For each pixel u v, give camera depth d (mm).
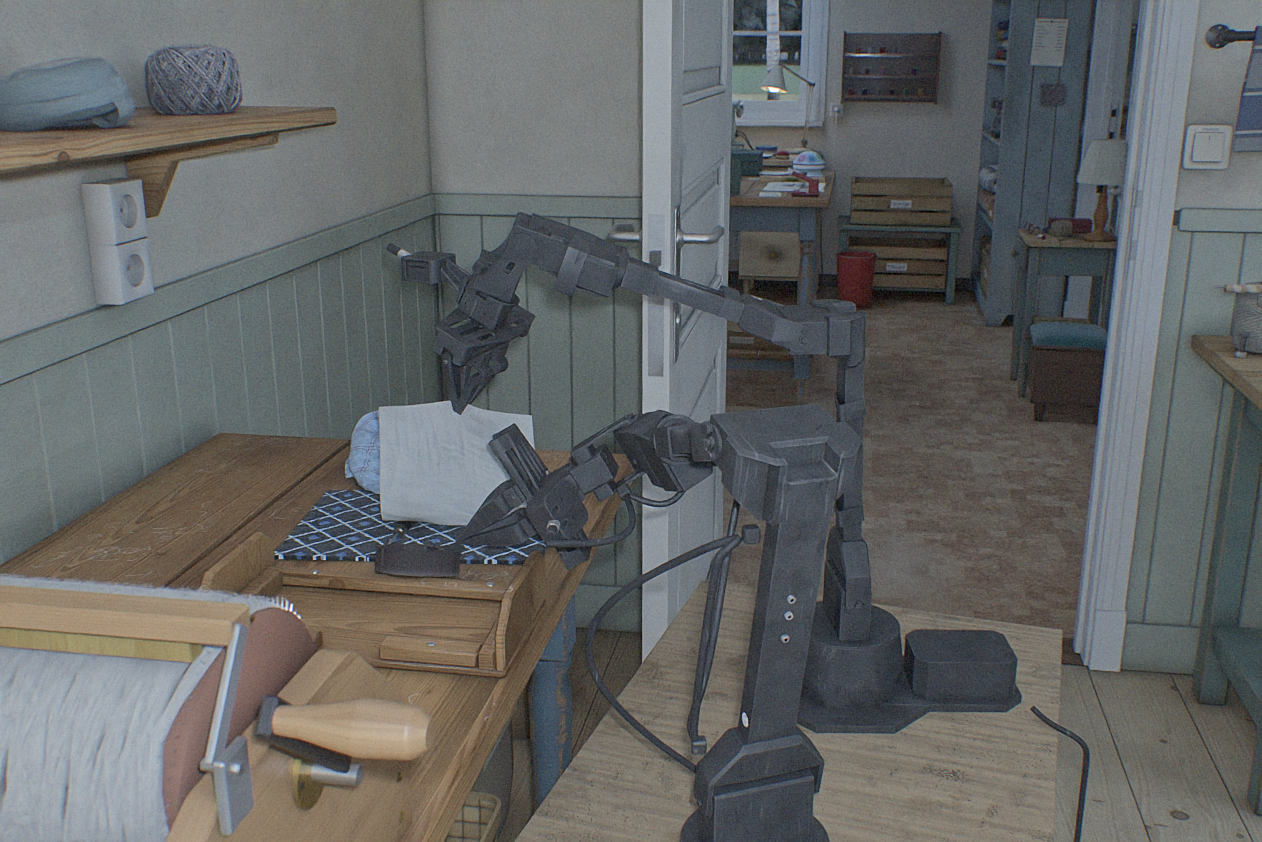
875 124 6670
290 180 1971
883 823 1190
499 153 2591
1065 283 5952
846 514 1353
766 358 4520
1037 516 3548
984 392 4821
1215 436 2510
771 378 5024
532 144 2574
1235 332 2303
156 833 612
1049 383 4386
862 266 6255
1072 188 5717
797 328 1264
